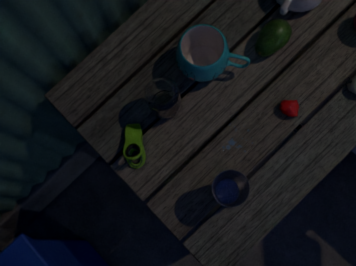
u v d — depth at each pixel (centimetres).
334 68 99.5
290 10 100.1
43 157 140.5
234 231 94.5
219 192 96.0
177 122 100.1
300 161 96.2
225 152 97.9
